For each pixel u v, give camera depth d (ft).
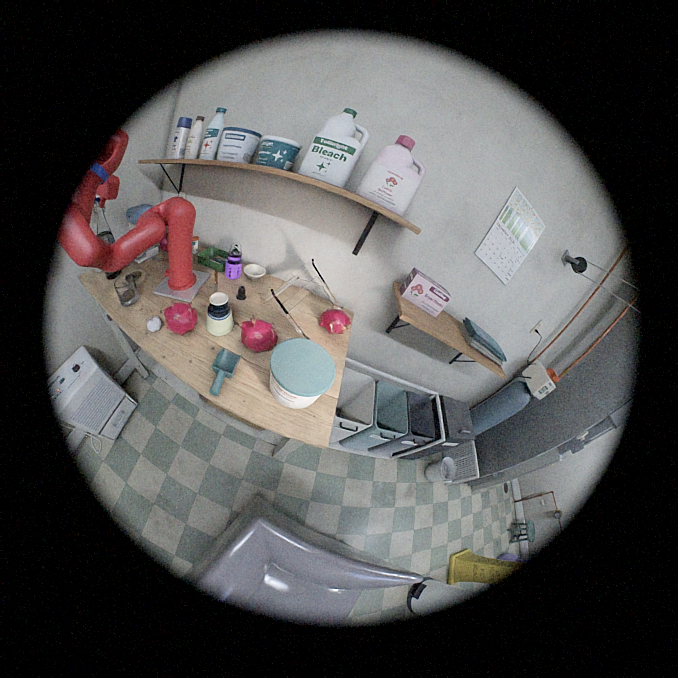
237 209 2.014
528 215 1.292
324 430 1.355
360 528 2.376
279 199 1.918
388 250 2.188
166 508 1.139
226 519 1.635
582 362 1.704
